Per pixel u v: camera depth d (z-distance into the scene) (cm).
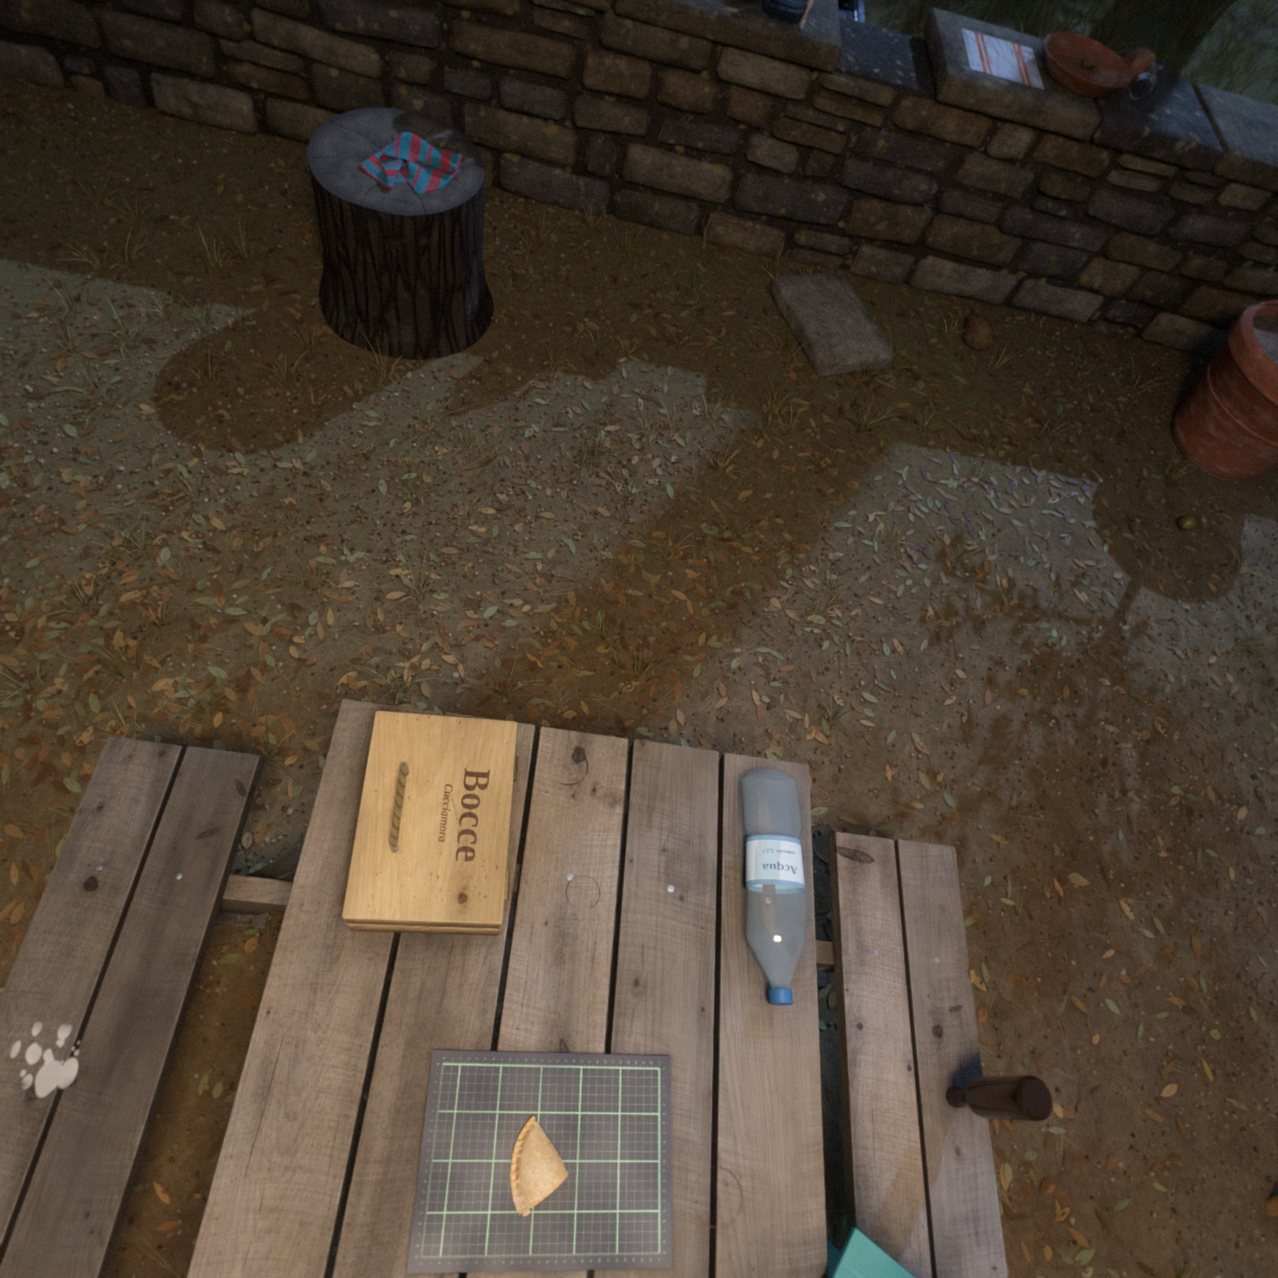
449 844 102.5
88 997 120.3
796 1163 101.4
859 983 143.5
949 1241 127.5
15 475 205.3
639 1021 105.5
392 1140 94.4
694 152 280.4
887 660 232.2
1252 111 283.2
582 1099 99.8
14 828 168.3
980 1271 126.4
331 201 213.2
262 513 214.6
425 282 232.1
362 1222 90.3
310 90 271.6
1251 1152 187.3
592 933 109.5
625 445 250.3
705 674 218.1
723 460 254.3
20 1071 114.7
